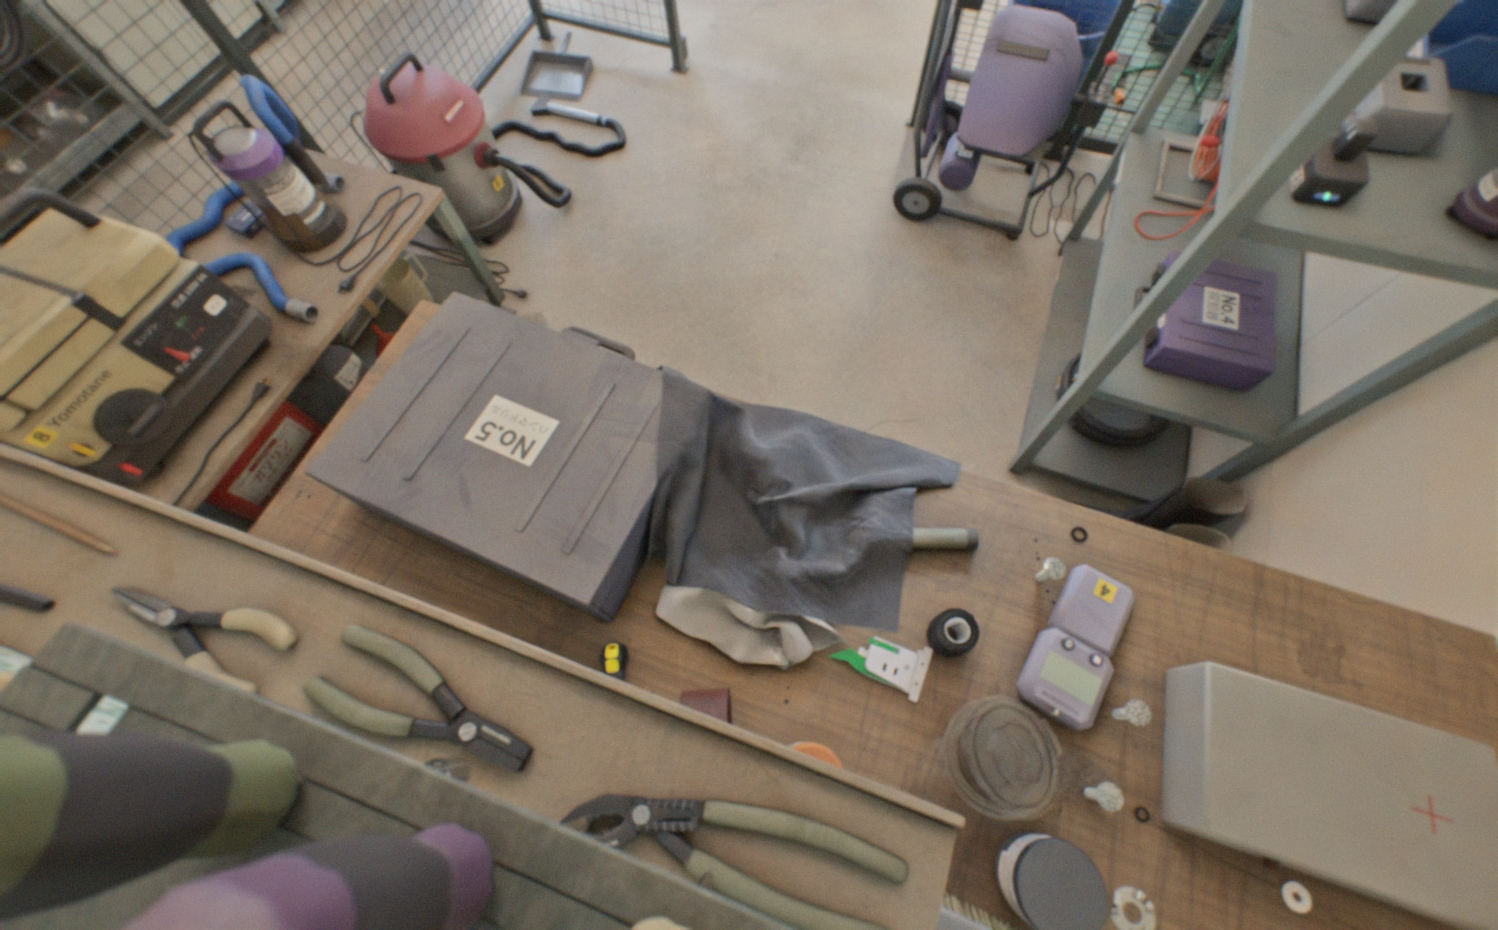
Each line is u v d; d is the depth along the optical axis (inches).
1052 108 71.48
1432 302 44.83
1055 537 34.64
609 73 102.00
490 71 95.75
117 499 22.08
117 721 8.44
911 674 31.53
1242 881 28.15
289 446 65.88
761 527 34.93
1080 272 80.44
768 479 34.09
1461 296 42.77
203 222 63.84
